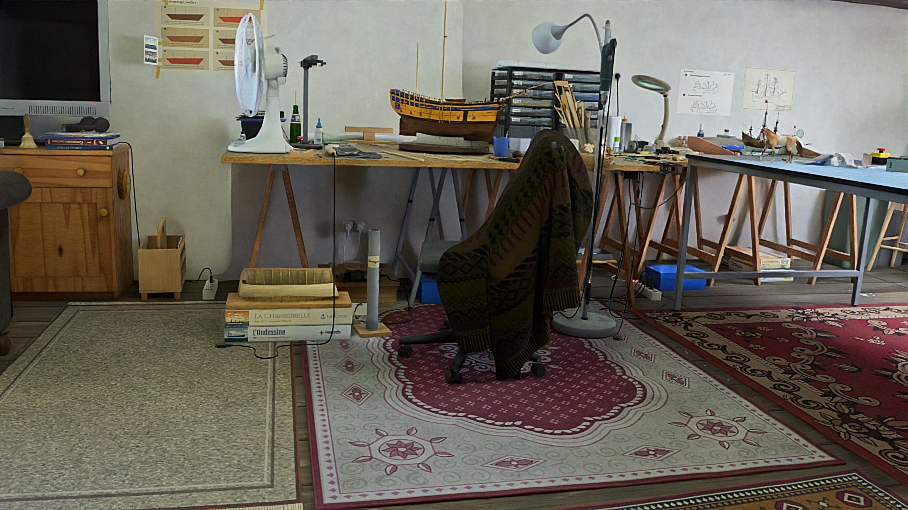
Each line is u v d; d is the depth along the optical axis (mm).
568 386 2760
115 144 3537
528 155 2687
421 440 2267
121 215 3676
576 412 2525
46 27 3480
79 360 2773
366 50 4214
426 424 2379
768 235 5378
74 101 3584
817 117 5269
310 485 1991
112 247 3519
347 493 1939
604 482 2055
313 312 3106
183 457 2081
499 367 2731
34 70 3503
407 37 4262
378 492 1952
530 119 4798
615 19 4785
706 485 2071
